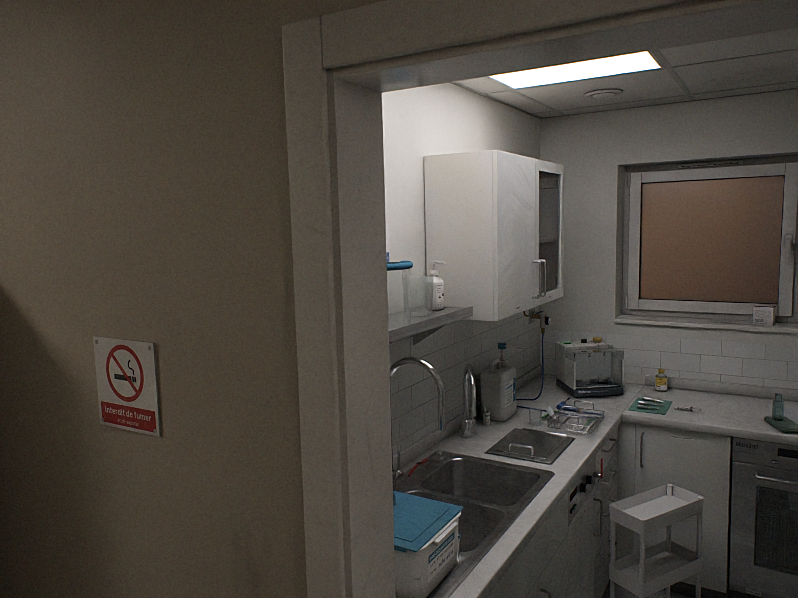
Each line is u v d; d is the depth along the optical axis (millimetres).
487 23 632
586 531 2652
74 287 1064
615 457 3098
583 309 3742
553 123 3707
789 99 3113
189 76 871
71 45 993
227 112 843
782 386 3265
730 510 3027
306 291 791
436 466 2458
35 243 1107
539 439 2711
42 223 1089
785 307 3350
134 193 959
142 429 1009
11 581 1283
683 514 2673
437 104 2629
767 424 2883
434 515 1718
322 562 830
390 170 2333
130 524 1060
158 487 1011
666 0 549
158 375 980
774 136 3161
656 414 3057
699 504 2726
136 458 1032
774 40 2233
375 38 699
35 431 1177
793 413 3034
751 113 3199
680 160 3401
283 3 775
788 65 2614
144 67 915
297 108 765
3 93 1102
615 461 3102
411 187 2471
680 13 554
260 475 891
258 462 890
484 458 2526
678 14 555
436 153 2639
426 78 760
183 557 998
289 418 850
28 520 1225
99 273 1025
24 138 1086
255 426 885
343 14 717
